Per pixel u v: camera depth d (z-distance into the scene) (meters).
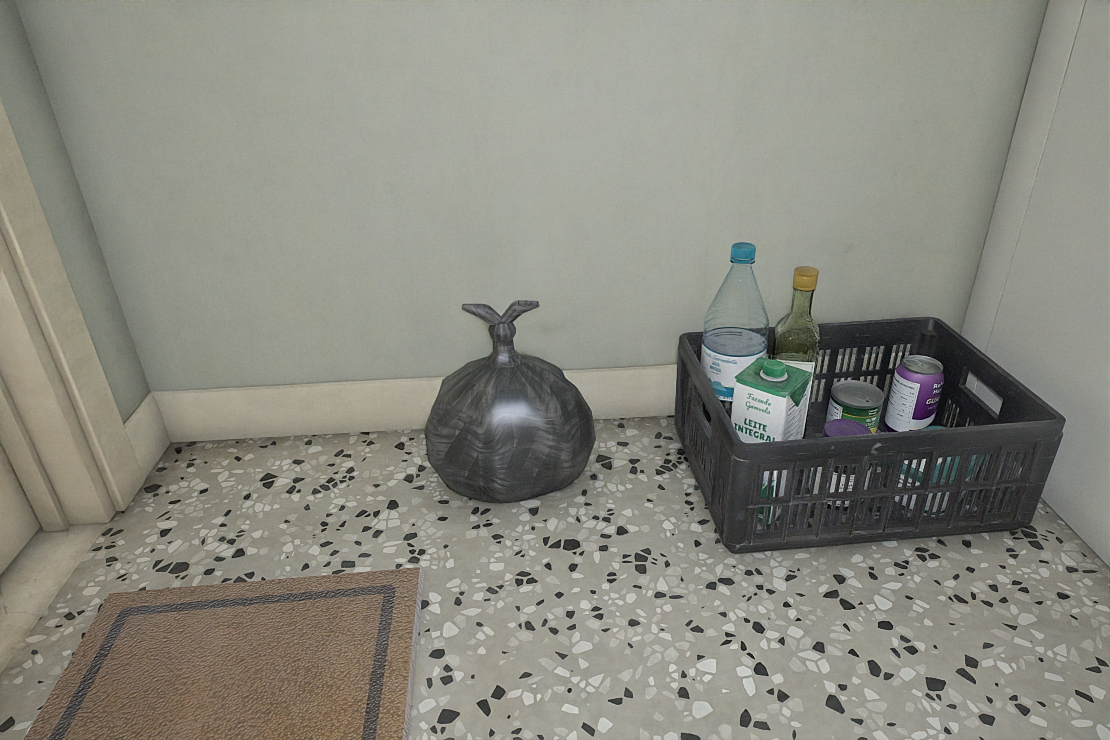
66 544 0.992
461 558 0.946
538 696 0.766
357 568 0.936
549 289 1.112
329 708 0.749
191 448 1.181
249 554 0.964
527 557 0.944
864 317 1.163
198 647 0.821
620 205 1.055
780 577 0.901
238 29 0.920
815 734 0.720
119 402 1.073
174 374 1.149
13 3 0.890
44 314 0.898
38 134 0.924
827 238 1.095
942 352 1.104
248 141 0.986
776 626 0.836
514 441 0.977
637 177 1.036
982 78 0.995
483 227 1.060
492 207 1.046
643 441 1.159
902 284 1.138
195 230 1.040
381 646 0.815
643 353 1.173
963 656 0.793
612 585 0.898
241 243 1.053
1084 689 0.754
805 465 0.874
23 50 0.904
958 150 1.041
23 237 0.865
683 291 1.125
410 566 0.936
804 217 1.078
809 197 1.063
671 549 0.948
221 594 0.889
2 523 0.940
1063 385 0.959
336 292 1.097
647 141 1.013
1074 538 0.943
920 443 0.864
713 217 1.070
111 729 0.736
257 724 0.736
